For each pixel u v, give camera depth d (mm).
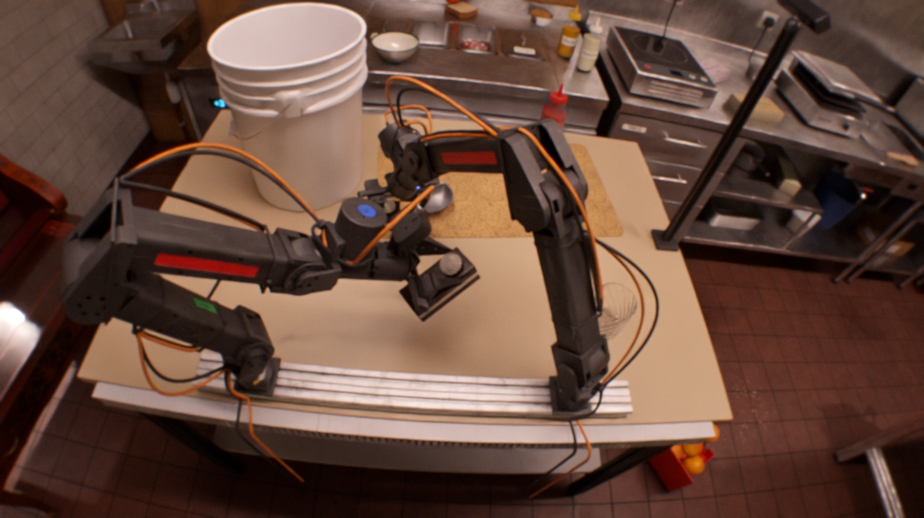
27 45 1344
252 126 777
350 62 752
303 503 1350
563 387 648
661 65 1422
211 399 686
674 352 829
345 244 557
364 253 542
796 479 1501
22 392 1035
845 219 2340
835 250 2041
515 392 722
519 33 1633
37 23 1366
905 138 1731
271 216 949
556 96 1048
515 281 902
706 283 2122
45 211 1089
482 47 1657
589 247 550
